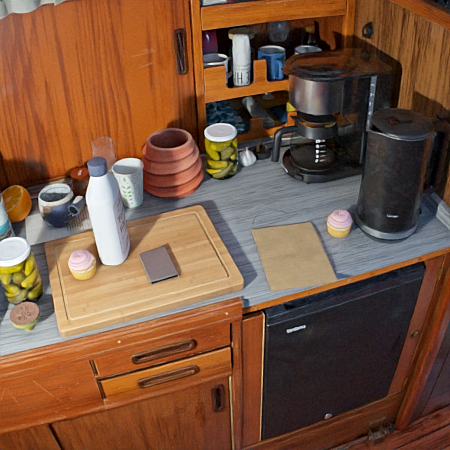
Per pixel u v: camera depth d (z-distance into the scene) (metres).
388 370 1.583
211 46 1.583
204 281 1.171
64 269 1.210
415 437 1.812
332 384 1.513
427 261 1.328
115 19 1.316
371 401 1.671
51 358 1.060
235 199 1.436
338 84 1.314
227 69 1.543
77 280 1.181
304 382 1.454
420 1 1.212
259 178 1.510
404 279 1.329
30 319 1.060
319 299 1.301
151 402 1.338
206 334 1.192
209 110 1.767
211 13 1.384
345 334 1.381
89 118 1.454
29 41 1.272
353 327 1.375
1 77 1.299
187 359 1.227
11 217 1.337
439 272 1.377
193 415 1.433
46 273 1.232
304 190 1.460
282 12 1.445
